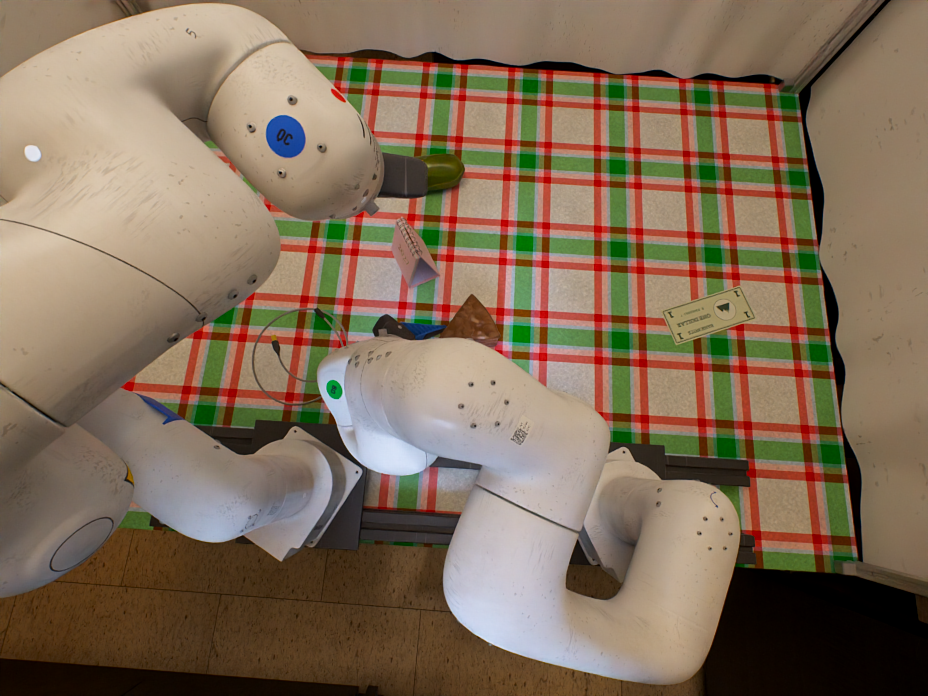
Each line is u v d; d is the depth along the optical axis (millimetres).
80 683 1173
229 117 234
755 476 707
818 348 757
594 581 1349
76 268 162
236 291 215
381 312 760
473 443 257
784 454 716
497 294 770
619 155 837
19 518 185
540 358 746
